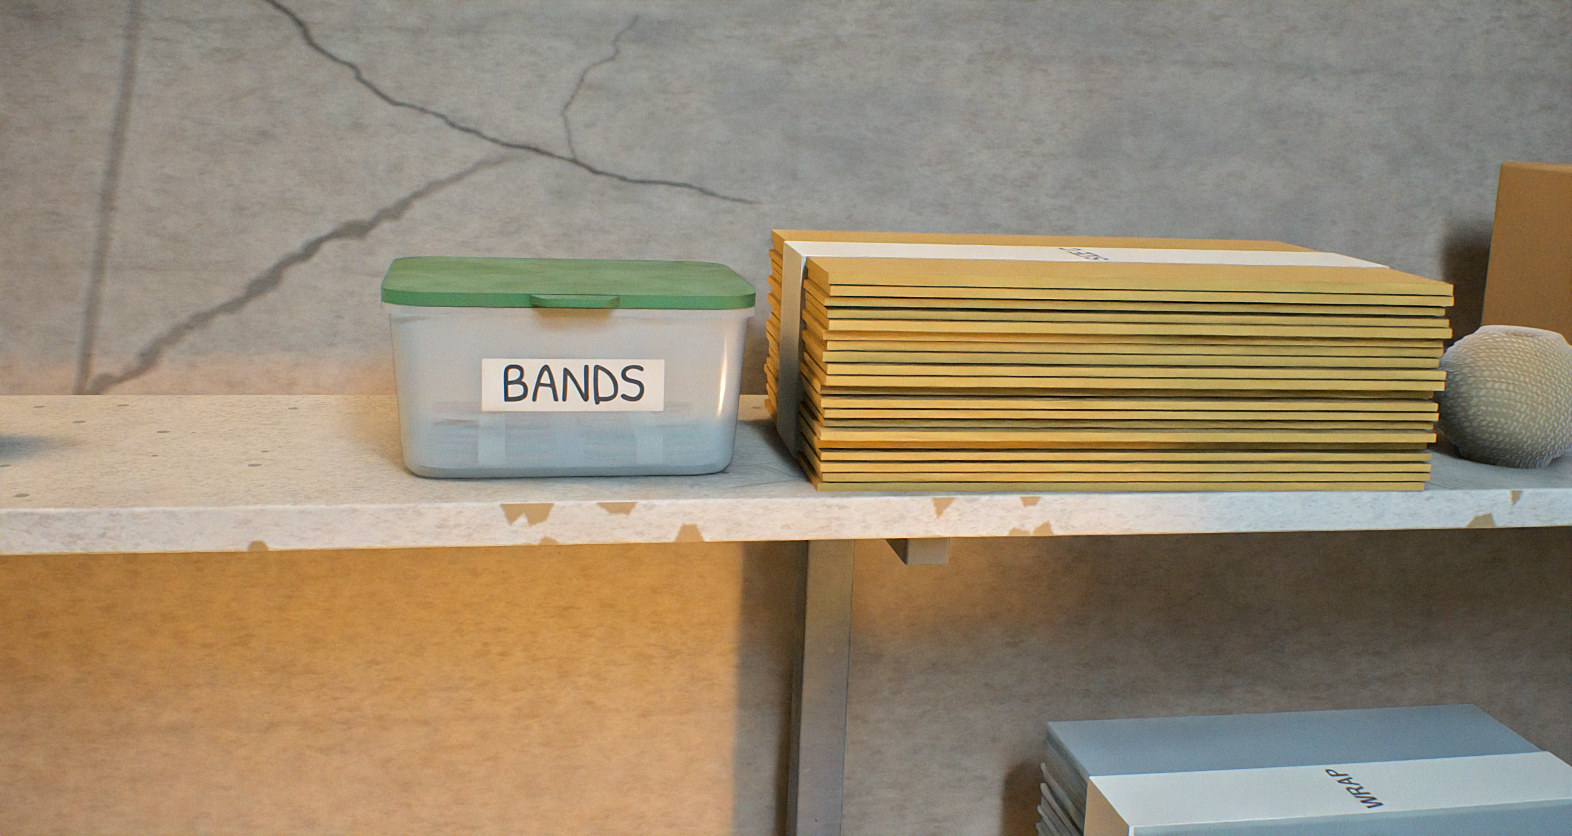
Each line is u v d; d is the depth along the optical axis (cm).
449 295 66.3
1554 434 77.5
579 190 91.2
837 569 93.8
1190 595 105.0
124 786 94.1
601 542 67.3
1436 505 74.7
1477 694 111.3
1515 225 92.4
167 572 91.7
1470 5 99.2
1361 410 73.3
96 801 94.0
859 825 104.2
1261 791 87.9
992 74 94.3
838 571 93.9
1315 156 99.5
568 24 89.0
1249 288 70.5
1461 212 102.4
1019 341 69.6
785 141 92.9
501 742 98.0
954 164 95.2
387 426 78.7
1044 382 69.8
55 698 92.1
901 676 102.3
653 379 69.3
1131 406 70.7
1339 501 73.7
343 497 65.8
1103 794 86.7
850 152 93.8
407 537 65.6
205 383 89.7
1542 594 110.4
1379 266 78.0
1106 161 97.0
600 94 90.2
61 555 90.3
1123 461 72.0
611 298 66.8
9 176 85.1
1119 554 103.3
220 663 93.5
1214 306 70.8
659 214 92.4
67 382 88.2
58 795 93.4
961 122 94.6
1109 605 104.0
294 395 85.0
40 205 85.8
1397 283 71.7
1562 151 102.8
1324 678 108.5
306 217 88.7
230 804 95.6
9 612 90.4
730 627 99.2
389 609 94.7
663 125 91.3
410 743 96.9
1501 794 88.5
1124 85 96.1
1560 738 113.6
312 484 67.6
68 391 88.3
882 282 67.8
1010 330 68.9
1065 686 104.8
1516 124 101.7
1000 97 94.8
